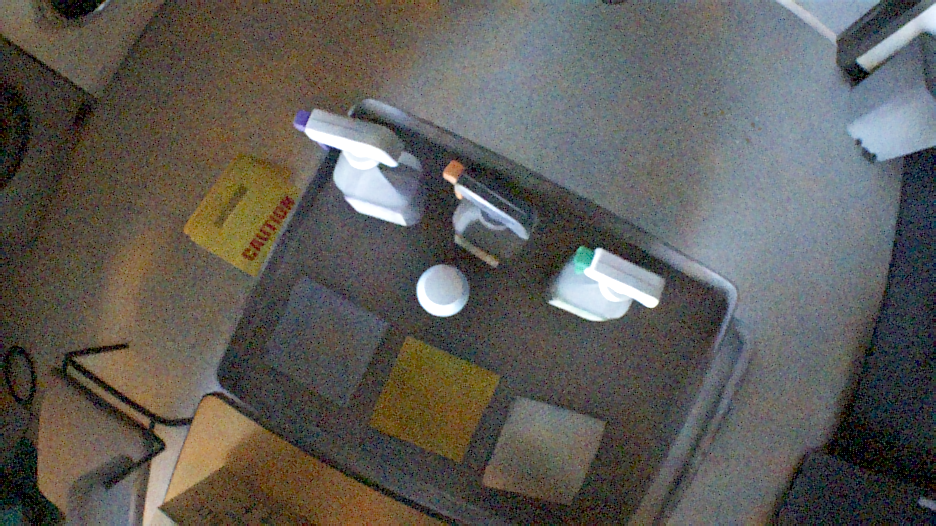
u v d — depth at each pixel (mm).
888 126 1299
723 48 1568
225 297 1470
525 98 1539
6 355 1429
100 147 1538
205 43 1579
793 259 1474
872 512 880
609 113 1533
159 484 1392
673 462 1400
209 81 1559
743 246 1480
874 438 1116
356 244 669
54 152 1422
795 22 1593
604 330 654
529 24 1572
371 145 408
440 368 624
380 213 610
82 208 1510
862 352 1429
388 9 1582
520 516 624
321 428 640
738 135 1526
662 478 1394
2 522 1011
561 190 627
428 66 1553
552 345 652
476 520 588
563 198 654
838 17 1473
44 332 1454
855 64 1489
